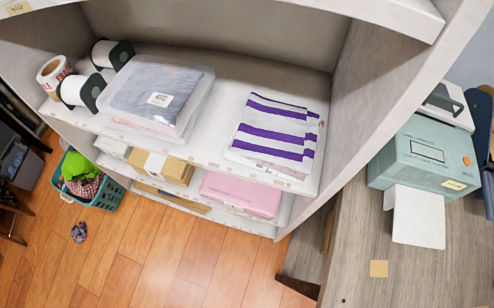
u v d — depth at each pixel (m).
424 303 0.279
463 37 0.099
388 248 0.338
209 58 0.613
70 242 1.128
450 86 0.360
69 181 1.036
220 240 1.172
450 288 0.283
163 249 1.142
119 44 0.536
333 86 0.529
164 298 1.007
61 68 0.499
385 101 0.199
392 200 0.343
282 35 0.529
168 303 0.995
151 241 1.162
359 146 0.253
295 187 0.424
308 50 0.543
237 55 0.617
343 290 0.310
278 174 0.435
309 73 0.579
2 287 0.898
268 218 0.750
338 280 0.319
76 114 0.529
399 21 0.117
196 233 1.190
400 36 0.177
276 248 1.146
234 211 0.778
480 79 0.416
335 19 0.444
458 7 0.088
